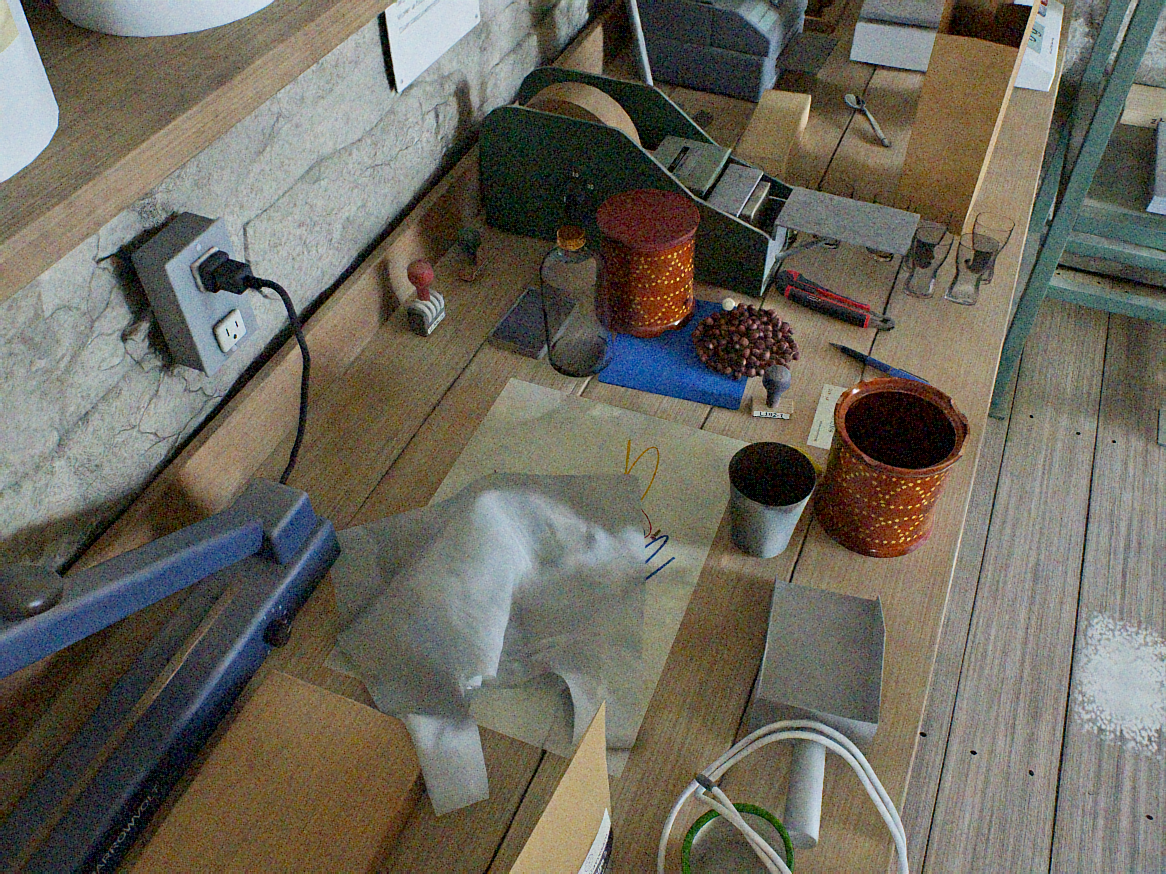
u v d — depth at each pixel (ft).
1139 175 6.755
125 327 2.950
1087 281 8.920
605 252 3.881
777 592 3.198
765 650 2.815
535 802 2.739
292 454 3.413
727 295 4.252
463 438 3.687
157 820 2.714
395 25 3.696
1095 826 5.570
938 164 4.361
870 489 3.094
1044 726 5.985
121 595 2.414
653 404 3.803
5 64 1.601
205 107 1.852
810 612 3.145
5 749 2.824
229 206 3.217
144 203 2.852
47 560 2.892
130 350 2.996
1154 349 8.289
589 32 5.324
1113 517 7.076
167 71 1.930
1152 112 7.105
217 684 2.799
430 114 4.167
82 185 1.656
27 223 1.582
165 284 2.842
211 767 2.679
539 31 4.914
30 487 2.756
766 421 3.733
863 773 2.652
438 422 3.745
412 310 3.994
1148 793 5.695
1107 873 5.395
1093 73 7.607
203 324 2.987
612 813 2.716
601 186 4.149
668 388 3.845
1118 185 6.674
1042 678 6.205
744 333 4.001
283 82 2.035
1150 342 8.350
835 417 3.120
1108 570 6.761
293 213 3.508
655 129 4.291
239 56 1.971
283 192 3.445
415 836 2.679
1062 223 6.533
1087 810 5.632
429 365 3.965
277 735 2.740
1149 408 7.815
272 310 3.591
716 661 3.035
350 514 3.446
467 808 2.731
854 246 4.482
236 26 2.064
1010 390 7.967
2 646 2.105
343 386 3.887
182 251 2.820
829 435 3.677
